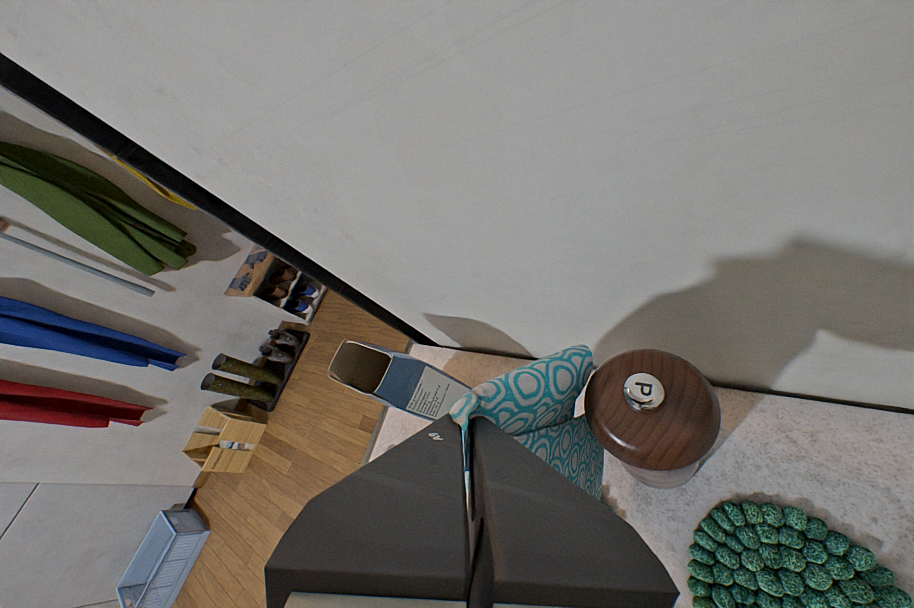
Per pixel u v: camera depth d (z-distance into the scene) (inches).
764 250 4.62
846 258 4.34
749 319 6.31
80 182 58.60
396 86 3.92
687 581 7.96
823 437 8.12
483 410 3.96
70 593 63.01
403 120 4.35
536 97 3.56
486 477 2.54
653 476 6.40
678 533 8.62
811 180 3.53
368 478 2.30
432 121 4.23
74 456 62.03
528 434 4.91
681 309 6.68
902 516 7.02
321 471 63.07
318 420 69.99
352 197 6.38
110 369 65.23
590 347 10.27
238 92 4.73
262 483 69.68
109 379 65.21
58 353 59.60
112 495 66.92
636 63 3.01
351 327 79.14
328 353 78.95
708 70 2.91
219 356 74.25
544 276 7.05
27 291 56.32
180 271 73.32
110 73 5.14
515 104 3.70
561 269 6.60
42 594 60.15
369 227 7.28
